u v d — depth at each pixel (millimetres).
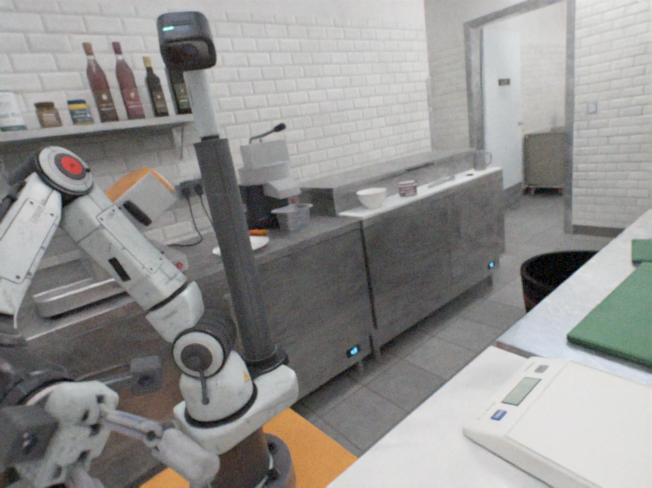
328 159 2558
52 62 1595
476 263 2562
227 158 576
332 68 2492
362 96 2681
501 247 2753
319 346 1773
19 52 1527
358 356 2019
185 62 485
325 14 2410
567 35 3254
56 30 1591
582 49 3207
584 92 3282
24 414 220
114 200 1261
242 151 1869
